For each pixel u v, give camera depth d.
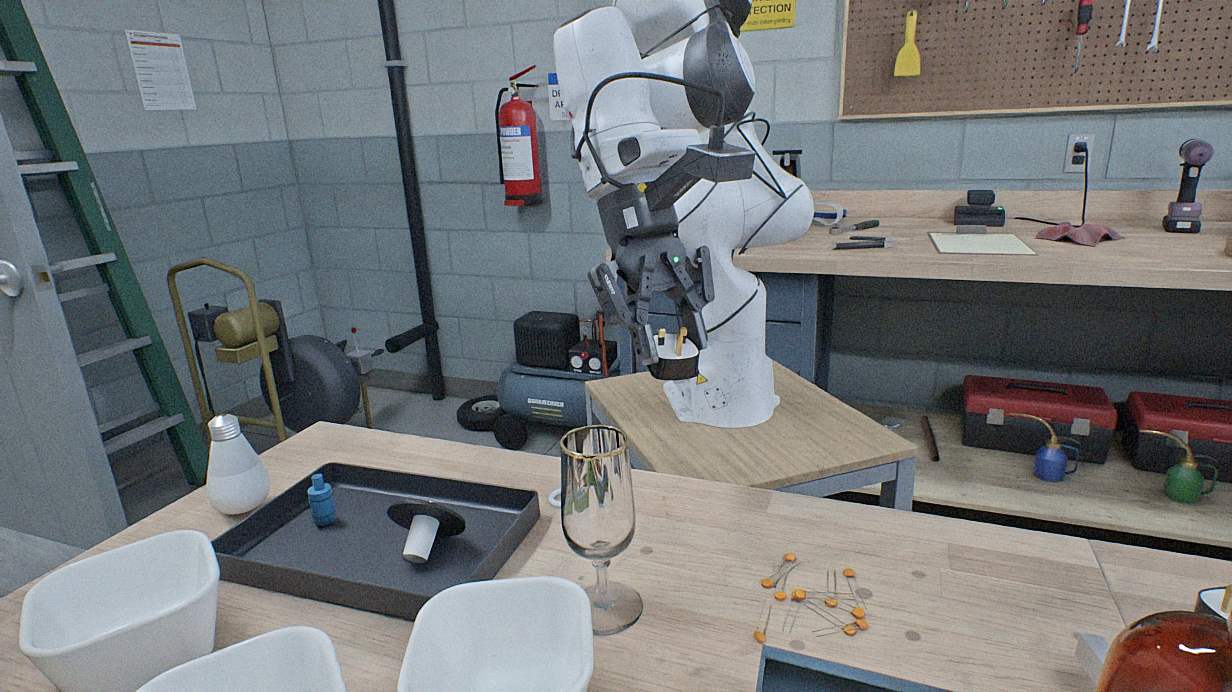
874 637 0.522
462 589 0.495
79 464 1.656
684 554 0.629
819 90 2.350
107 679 0.480
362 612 0.573
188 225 2.805
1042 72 2.091
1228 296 2.116
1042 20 2.053
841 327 2.568
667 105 0.715
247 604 0.589
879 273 1.760
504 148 2.663
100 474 1.670
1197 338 2.178
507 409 2.774
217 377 2.979
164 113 2.681
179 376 2.817
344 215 3.250
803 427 1.095
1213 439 1.936
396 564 0.628
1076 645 0.507
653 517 0.687
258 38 3.045
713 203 1.005
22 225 1.483
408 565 0.625
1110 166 2.123
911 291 2.440
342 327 3.470
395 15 2.839
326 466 0.762
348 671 0.512
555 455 2.723
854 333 2.557
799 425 1.102
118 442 2.289
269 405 2.565
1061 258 1.676
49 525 1.794
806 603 0.561
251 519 0.668
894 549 0.623
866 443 1.035
